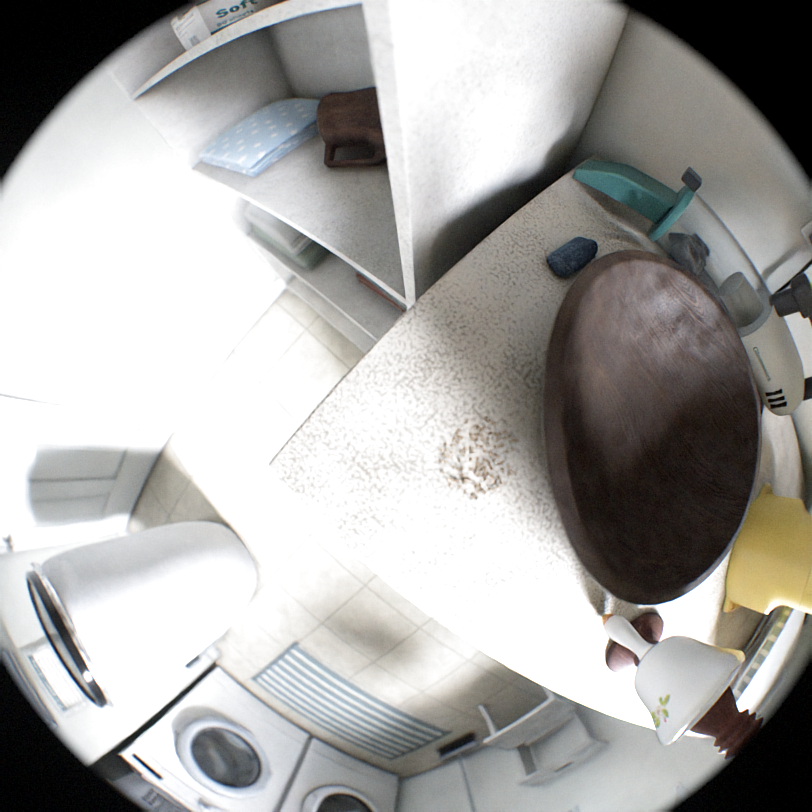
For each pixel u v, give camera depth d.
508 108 0.117
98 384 0.629
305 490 0.209
